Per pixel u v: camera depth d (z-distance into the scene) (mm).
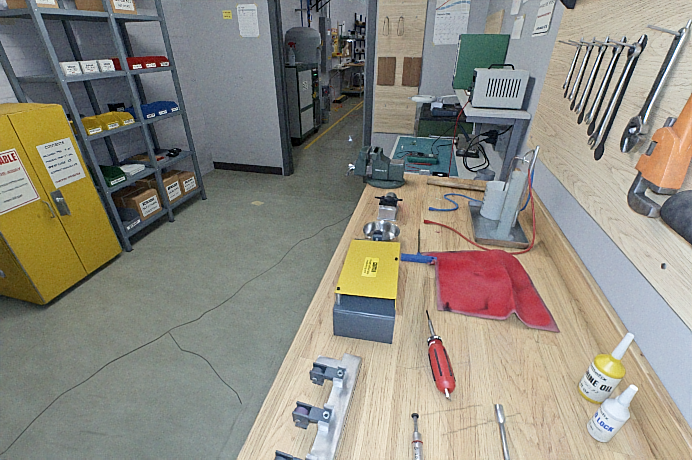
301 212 3032
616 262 627
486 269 783
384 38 2890
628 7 649
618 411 432
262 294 2045
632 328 558
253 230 2742
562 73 952
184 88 3394
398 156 1969
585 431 478
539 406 514
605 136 686
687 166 452
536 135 1115
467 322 673
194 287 2101
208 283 2137
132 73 2284
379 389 542
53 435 1286
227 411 1389
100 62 2113
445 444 465
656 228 509
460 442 468
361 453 455
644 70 580
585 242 750
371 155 1263
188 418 1360
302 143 5107
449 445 464
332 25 8001
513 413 504
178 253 2440
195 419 1357
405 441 469
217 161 4021
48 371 1545
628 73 628
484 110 1307
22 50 1968
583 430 480
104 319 1849
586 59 810
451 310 697
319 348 615
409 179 1377
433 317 685
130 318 1858
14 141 1638
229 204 3182
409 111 3153
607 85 700
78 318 1853
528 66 1354
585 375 520
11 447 1240
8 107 1771
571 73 889
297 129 4861
